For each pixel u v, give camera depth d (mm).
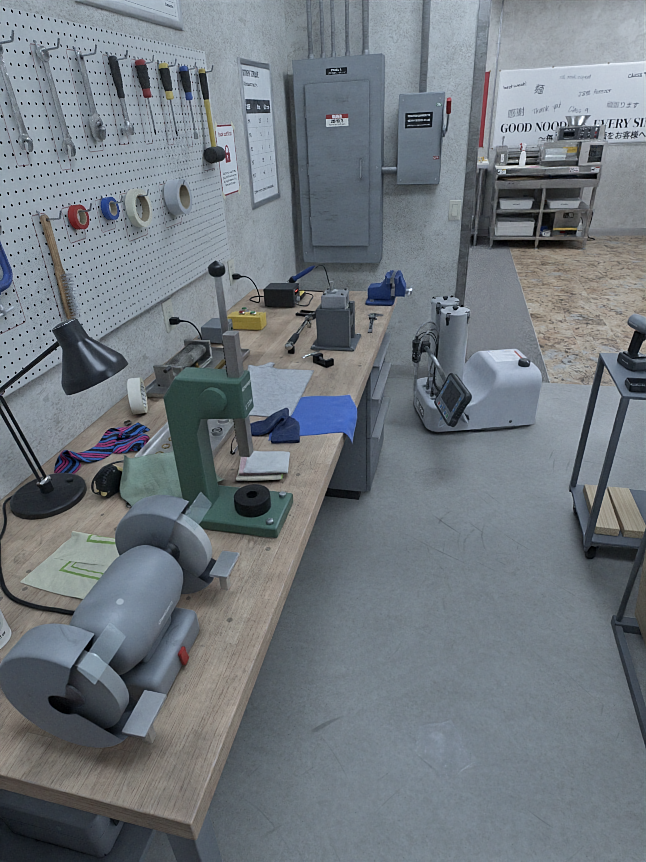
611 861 1374
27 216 1304
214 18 2214
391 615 2081
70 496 1281
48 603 1018
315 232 3429
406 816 1484
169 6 1874
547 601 2105
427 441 3169
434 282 3559
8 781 754
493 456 3000
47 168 1355
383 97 3071
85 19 1481
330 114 3082
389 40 2971
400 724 1708
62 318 1449
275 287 2539
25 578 1075
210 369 1073
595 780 1541
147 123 1764
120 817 726
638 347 2030
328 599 2164
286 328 2297
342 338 2046
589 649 1911
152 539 920
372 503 2686
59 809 1220
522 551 2348
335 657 1931
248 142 2631
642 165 7352
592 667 1850
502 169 6918
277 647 1978
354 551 2396
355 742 1665
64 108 1396
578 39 6857
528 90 7224
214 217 2300
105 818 1227
